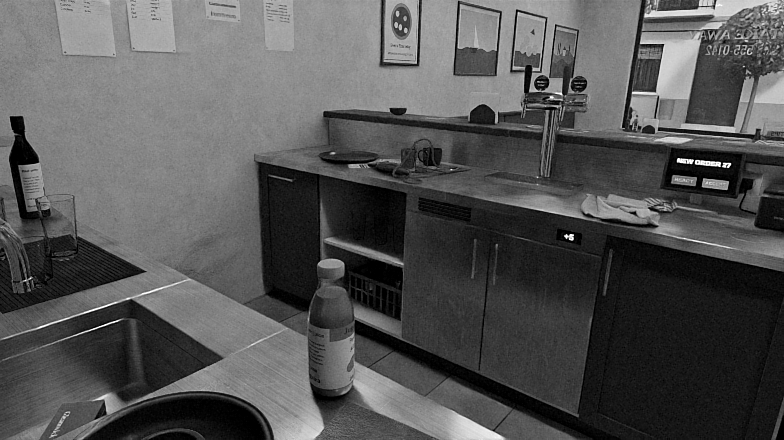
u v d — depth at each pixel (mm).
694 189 1840
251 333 904
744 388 1524
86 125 2147
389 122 2842
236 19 2594
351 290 2813
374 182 2277
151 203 2439
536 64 5558
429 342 2295
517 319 1974
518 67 5228
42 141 2032
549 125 2210
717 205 1886
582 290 1780
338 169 2439
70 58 2051
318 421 682
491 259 1994
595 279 1742
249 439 625
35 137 2010
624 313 1710
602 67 6367
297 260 2814
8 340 872
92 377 1000
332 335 697
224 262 2840
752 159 1810
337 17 3140
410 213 2211
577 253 1764
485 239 1993
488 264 2013
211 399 655
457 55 4282
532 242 1865
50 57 1996
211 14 2483
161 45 2322
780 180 1811
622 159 2138
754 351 1488
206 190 2660
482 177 2342
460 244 2074
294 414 694
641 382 1720
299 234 2755
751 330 1482
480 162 2578
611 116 6418
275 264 2958
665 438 1707
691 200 1898
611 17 6185
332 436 637
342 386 726
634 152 2102
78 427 712
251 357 829
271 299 3052
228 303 1017
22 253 708
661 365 1666
